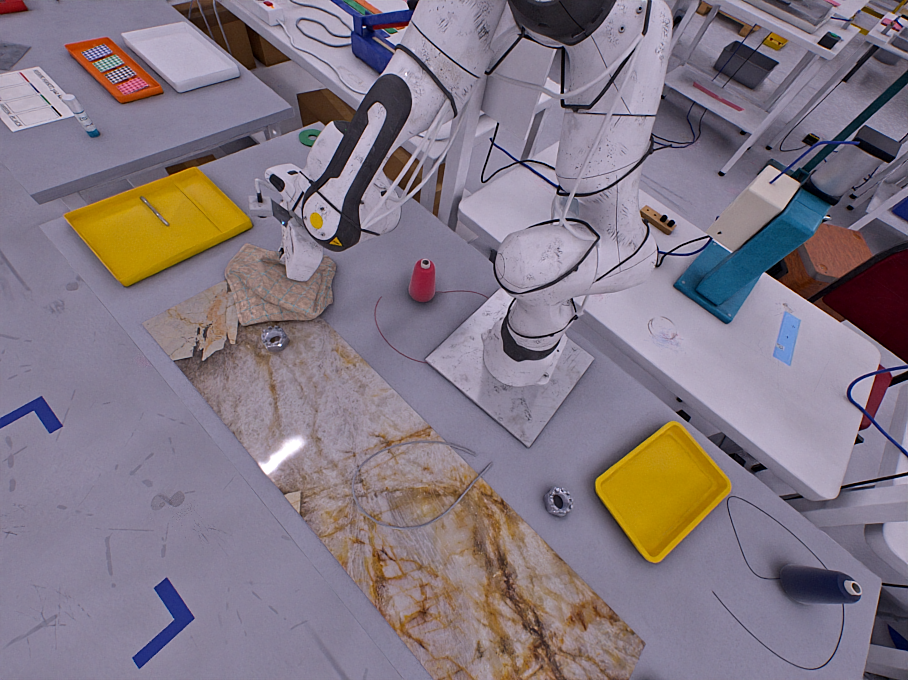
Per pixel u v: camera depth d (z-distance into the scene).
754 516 0.796
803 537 0.792
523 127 0.911
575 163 0.478
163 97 1.123
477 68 0.487
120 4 1.310
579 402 0.859
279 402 0.749
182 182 0.977
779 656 0.678
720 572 0.731
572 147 0.475
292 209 0.671
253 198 0.671
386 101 0.475
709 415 0.945
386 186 0.634
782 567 0.755
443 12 0.441
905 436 0.986
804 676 0.671
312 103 1.743
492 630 0.627
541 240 0.522
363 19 1.180
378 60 1.202
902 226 2.455
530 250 0.518
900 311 1.395
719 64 3.133
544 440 0.802
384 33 1.366
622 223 0.513
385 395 0.791
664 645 0.658
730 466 0.843
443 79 0.479
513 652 0.617
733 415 0.933
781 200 0.876
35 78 1.071
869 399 1.390
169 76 1.168
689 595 0.703
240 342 0.796
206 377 0.750
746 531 0.778
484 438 0.783
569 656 0.627
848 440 0.951
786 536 0.787
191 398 0.728
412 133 0.511
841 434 0.957
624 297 1.064
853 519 0.874
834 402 1.003
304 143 1.121
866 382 1.054
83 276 0.813
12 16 1.185
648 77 0.419
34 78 1.070
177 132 1.064
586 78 0.437
